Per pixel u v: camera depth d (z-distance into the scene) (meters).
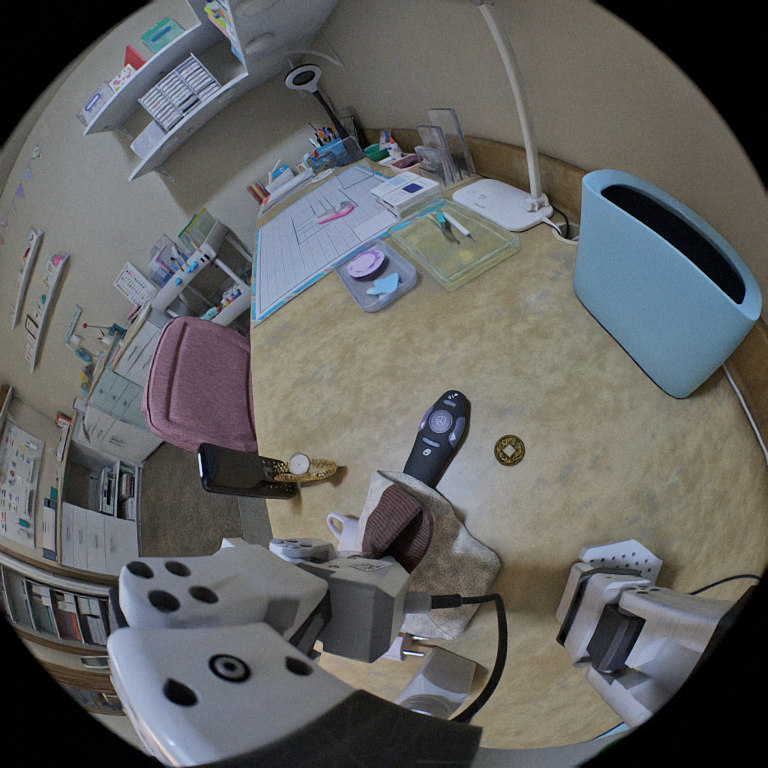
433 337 0.313
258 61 0.378
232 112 0.728
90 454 1.536
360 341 0.362
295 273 0.526
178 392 0.521
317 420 0.334
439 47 0.208
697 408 0.129
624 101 0.073
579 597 0.093
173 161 0.787
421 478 0.228
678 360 0.126
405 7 0.131
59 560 0.630
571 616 0.090
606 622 0.054
